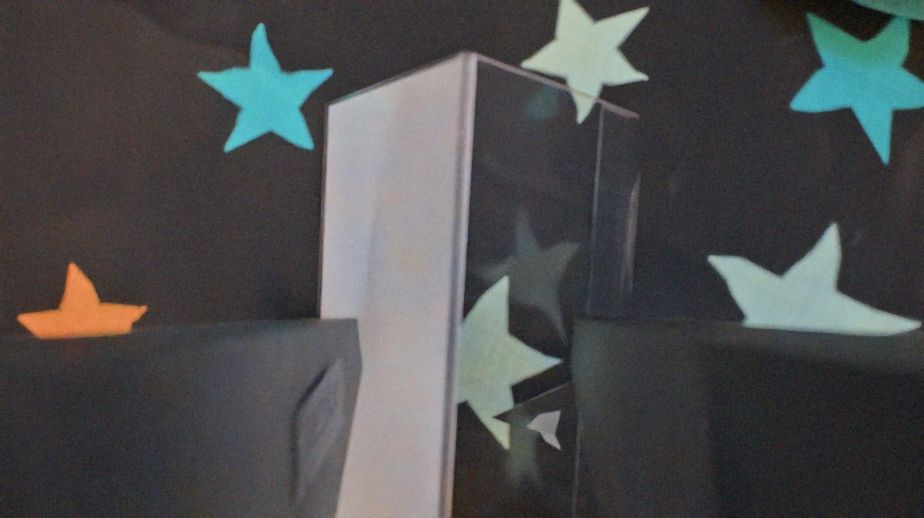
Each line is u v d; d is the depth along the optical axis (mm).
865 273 123
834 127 127
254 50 141
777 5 133
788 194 127
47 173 150
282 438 66
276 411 64
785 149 127
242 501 55
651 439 66
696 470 53
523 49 138
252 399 57
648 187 138
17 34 147
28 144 149
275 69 141
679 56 132
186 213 148
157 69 144
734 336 52
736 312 133
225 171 146
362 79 139
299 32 140
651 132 135
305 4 141
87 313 151
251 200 146
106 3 143
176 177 147
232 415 52
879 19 133
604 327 88
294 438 71
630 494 75
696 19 133
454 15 140
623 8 135
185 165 147
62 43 146
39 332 152
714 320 134
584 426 104
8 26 147
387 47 140
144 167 148
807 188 126
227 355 51
